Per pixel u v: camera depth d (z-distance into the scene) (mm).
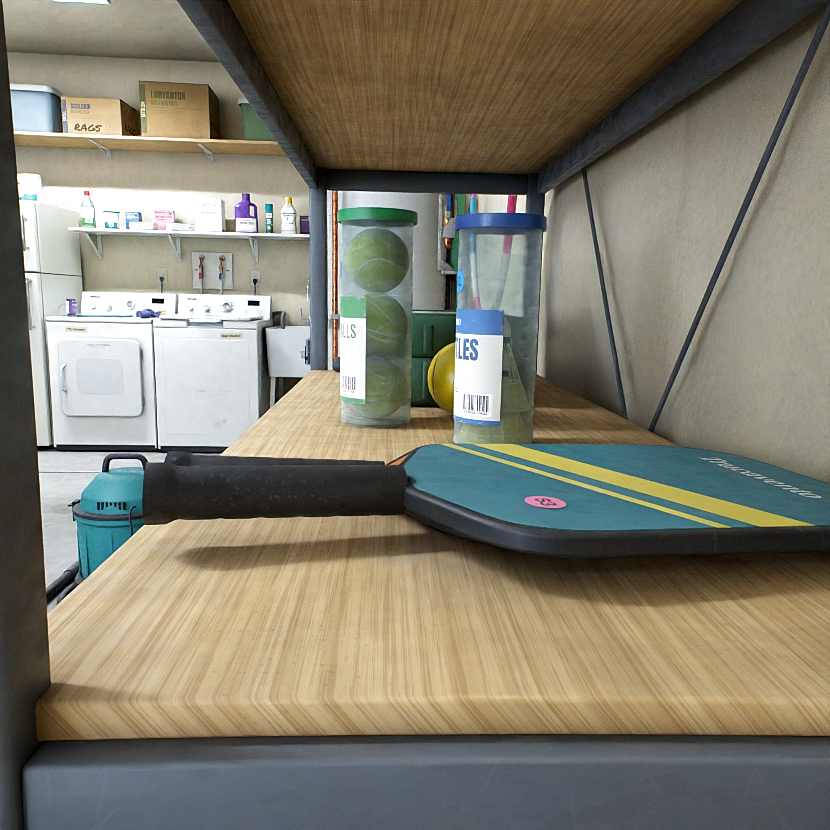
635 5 557
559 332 1244
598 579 345
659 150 798
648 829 237
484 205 2249
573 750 237
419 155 1136
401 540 394
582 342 1096
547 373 1332
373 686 246
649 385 815
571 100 815
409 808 232
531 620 299
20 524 222
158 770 227
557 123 920
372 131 980
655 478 428
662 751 237
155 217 5313
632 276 877
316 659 264
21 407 222
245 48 626
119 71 5248
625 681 253
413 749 235
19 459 221
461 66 703
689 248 714
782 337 545
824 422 492
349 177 1271
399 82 758
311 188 1262
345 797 231
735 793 236
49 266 4900
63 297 5109
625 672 259
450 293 3438
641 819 236
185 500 353
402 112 878
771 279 562
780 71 557
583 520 336
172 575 340
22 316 222
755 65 594
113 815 228
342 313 732
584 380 1082
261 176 5399
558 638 284
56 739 237
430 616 301
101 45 4992
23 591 225
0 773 220
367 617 299
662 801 235
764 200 575
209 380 4865
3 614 215
